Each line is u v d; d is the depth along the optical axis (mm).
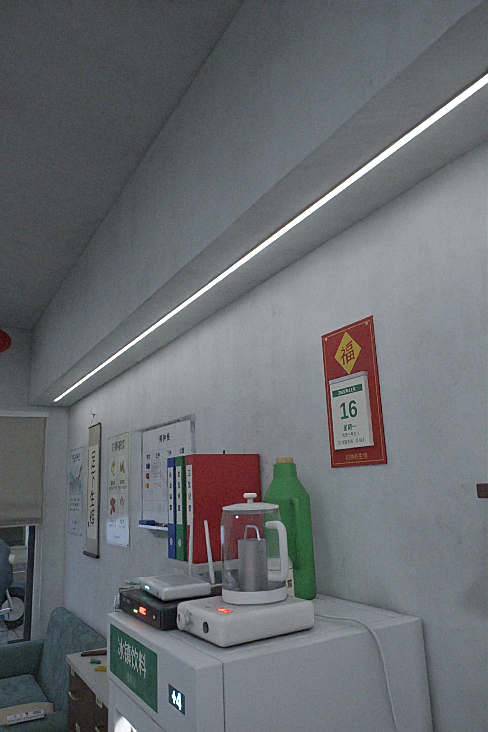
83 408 3786
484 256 1069
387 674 1016
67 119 1848
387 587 1222
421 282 1204
